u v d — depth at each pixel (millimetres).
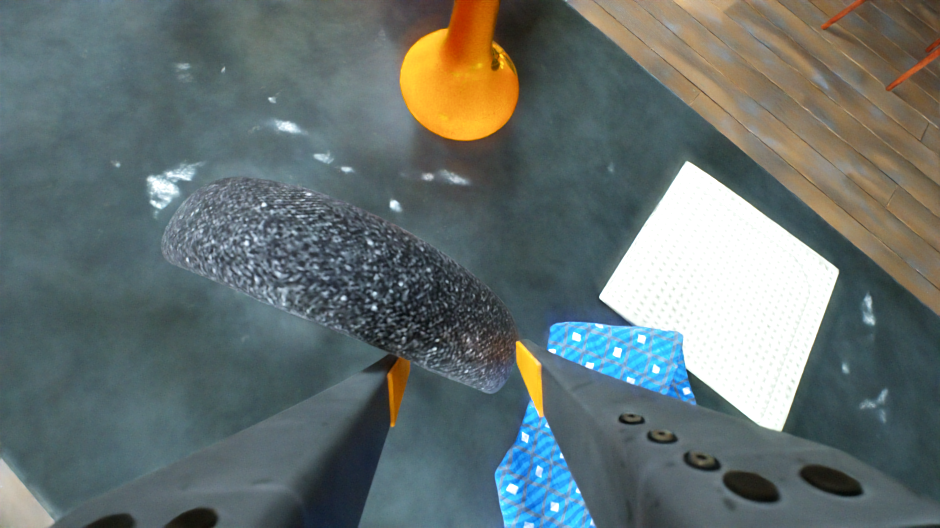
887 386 286
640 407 60
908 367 294
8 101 241
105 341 211
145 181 240
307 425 60
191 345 217
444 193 272
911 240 1401
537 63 323
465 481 220
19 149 233
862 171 1465
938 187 1509
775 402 260
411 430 223
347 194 260
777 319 281
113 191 235
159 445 201
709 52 1520
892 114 1595
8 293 210
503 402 236
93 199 232
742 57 1545
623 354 237
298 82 279
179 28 276
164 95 259
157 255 228
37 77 248
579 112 315
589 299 267
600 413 60
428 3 322
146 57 265
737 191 318
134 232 230
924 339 305
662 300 269
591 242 280
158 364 212
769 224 306
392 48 302
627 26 1486
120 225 230
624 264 274
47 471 190
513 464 214
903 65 1708
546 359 97
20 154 232
